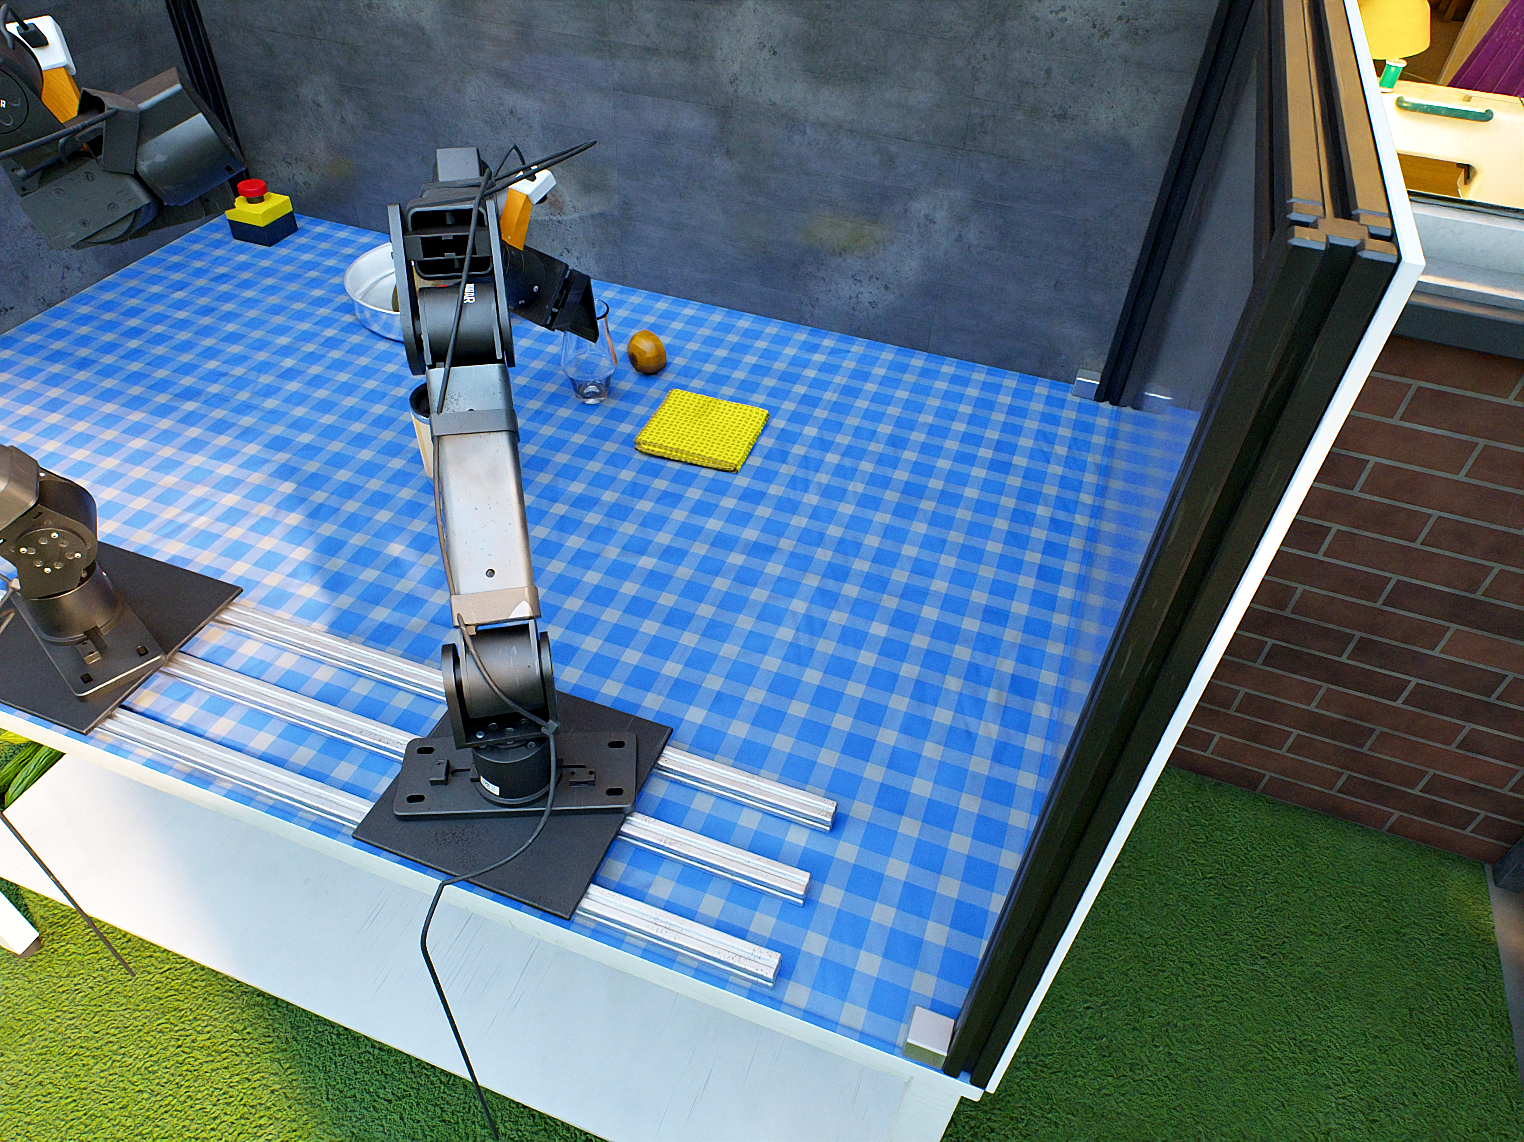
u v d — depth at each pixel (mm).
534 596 753
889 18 1146
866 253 1336
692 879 800
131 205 714
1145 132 1128
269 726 893
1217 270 680
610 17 1256
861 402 1301
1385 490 1454
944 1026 696
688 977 744
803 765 884
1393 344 1326
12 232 1319
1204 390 584
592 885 771
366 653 933
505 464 764
